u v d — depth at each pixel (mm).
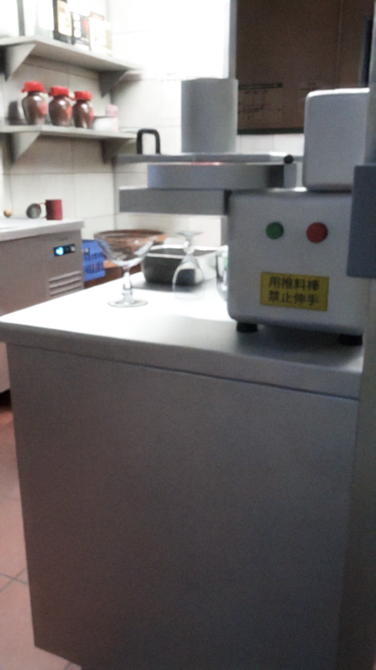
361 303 804
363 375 669
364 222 621
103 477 969
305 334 896
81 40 3323
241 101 5020
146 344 864
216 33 3675
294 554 847
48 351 951
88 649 1097
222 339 871
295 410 788
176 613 977
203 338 876
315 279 821
